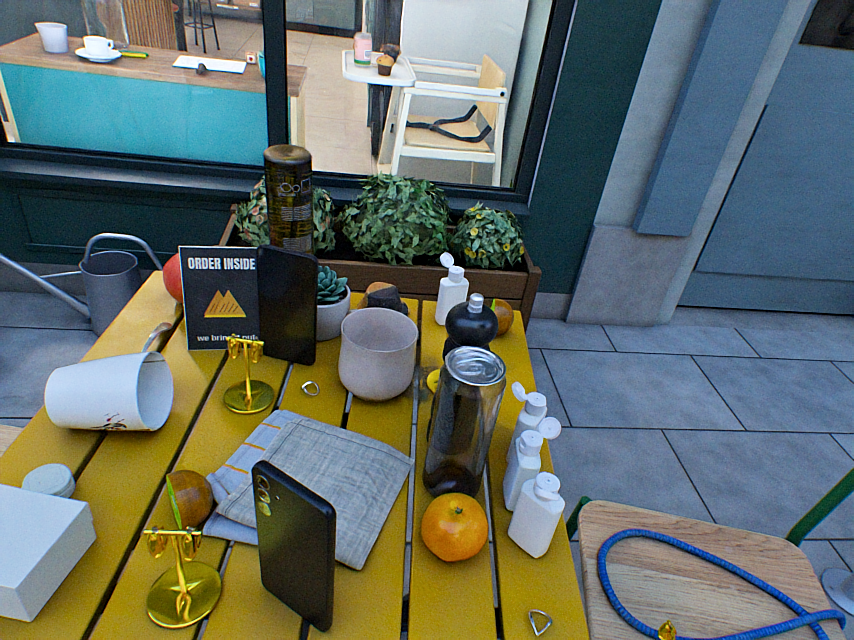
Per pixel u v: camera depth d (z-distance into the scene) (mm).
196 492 545
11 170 1749
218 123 1885
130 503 582
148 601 502
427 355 841
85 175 1784
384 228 1680
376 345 797
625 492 1626
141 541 550
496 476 671
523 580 568
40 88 1777
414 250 1703
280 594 514
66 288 2020
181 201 1880
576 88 1814
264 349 786
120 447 636
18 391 1641
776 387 2137
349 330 750
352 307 917
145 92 1811
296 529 442
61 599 499
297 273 712
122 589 512
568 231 2100
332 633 504
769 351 2334
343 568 554
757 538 984
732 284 2518
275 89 1741
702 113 1857
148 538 456
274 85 1735
